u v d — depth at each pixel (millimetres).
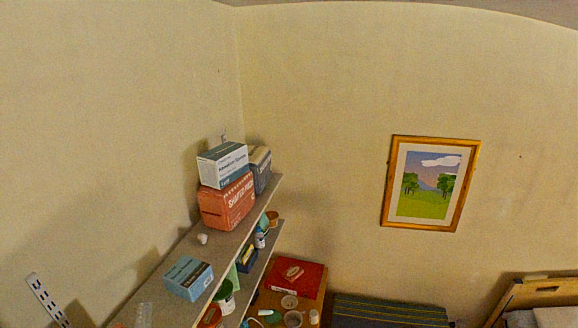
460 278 1460
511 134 1058
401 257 1492
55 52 418
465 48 970
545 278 1312
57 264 459
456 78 1030
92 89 520
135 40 619
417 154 1206
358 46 1077
